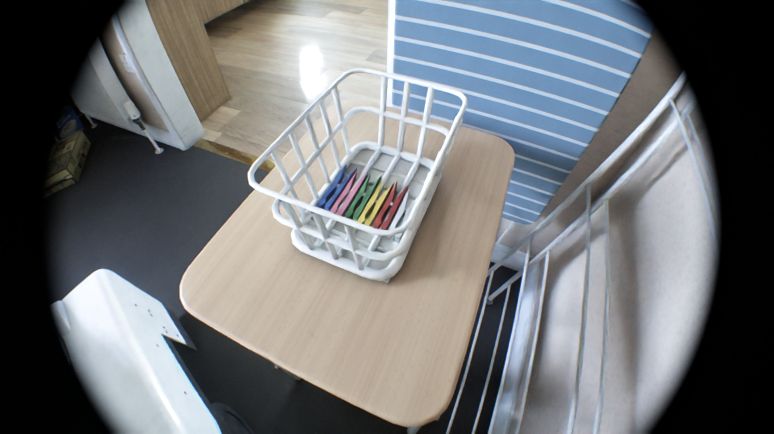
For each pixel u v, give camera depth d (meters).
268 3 2.581
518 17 0.385
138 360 0.486
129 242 1.064
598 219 0.628
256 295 0.291
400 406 0.237
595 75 0.397
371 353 0.261
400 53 0.503
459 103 0.532
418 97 0.558
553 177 0.566
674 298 0.325
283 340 0.266
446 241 0.329
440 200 0.363
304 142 0.423
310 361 0.256
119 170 1.295
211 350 0.850
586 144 0.485
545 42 0.395
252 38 2.098
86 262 1.007
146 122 1.344
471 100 0.518
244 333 0.269
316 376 0.249
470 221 0.345
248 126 1.463
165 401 0.454
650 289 0.382
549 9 0.360
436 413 0.234
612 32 0.343
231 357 0.841
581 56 0.387
